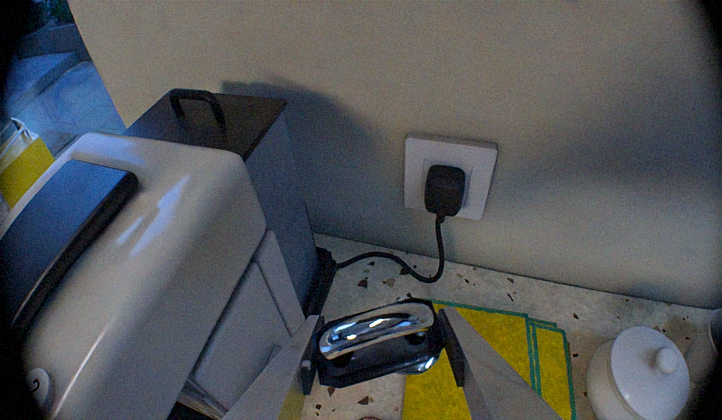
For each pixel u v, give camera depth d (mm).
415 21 247
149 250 145
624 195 285
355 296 386
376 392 317
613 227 311
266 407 76
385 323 69
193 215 163
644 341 254
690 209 270
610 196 290
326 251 388
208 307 176
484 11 228
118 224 157
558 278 379
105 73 375
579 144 269
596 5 203
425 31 249
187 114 253
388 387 319
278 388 83
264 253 230
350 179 373
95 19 325
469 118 285
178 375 157
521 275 394
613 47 215
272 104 253
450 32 244
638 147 253
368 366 96
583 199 301
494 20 230
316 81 304
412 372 107
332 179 381
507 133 283
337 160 360
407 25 250
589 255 343
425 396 297
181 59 331
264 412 74
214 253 176
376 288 391
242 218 198
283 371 91
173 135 236
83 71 3258
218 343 189
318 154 362
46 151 780
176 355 155
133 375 129
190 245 158
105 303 128
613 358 253
